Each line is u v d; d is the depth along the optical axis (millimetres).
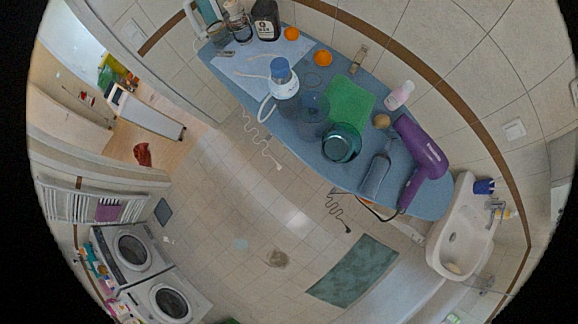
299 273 903
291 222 1092
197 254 914
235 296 750
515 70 114
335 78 463
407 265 748
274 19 458
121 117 601
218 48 553
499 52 140
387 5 314
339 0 406
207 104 1115
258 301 747
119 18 260
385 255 913
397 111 439
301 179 1223
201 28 588
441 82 344
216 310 611
